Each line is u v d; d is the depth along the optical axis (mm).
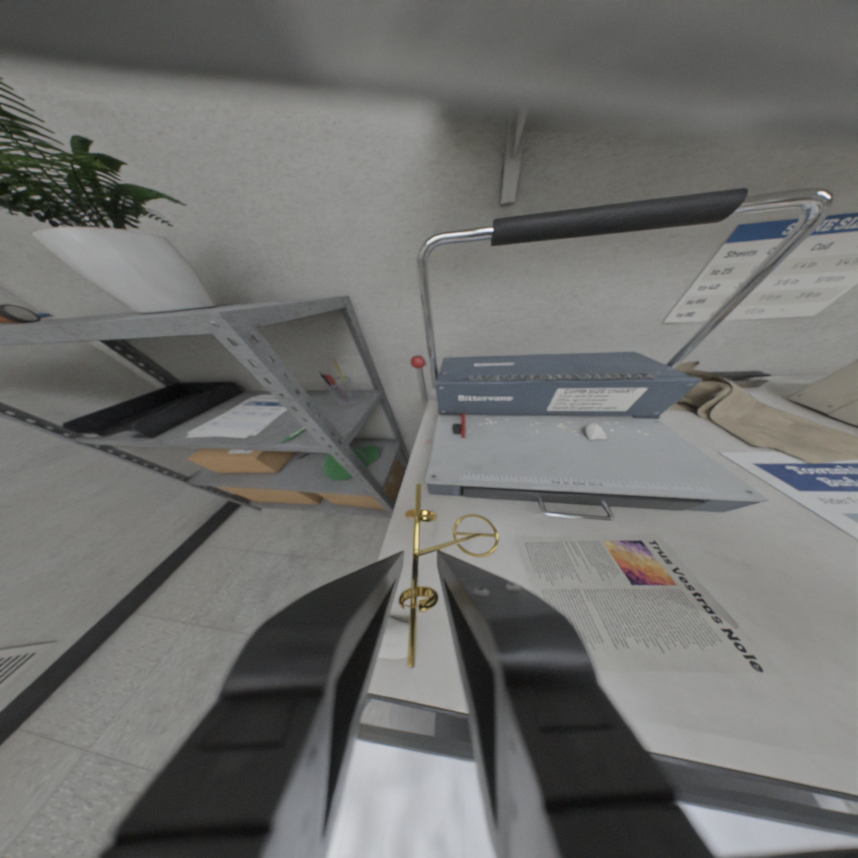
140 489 855
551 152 322
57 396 675
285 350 672
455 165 341
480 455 317
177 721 617
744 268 405
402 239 422
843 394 396
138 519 852
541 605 53
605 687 166
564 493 265
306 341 637
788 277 409
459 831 188
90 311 627
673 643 182
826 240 365
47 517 664
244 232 438
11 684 617
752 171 318
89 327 284
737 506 248
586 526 271
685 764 139
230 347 283
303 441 527
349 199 384
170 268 343
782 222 354
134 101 322
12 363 606
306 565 946
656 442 314
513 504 305
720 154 309
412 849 183
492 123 307
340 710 51
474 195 365
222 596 870
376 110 308
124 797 527
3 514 600
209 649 740
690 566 228
